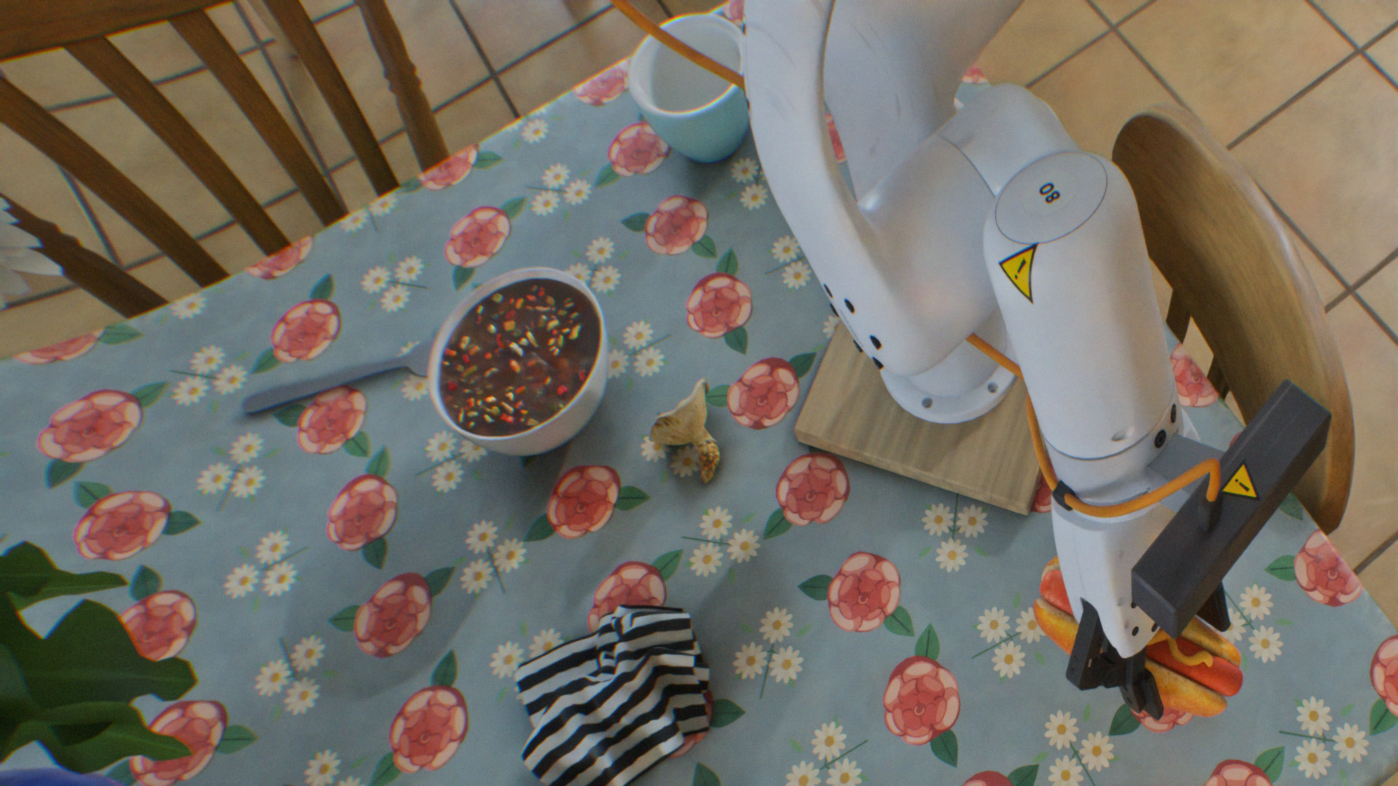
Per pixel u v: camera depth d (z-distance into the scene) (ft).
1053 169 1.643
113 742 2.099
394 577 2.820
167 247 3.707
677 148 3.222
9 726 2.029
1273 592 2.739
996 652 2.696
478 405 2.778
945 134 1.763
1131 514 1.892
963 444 2.872
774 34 1.541
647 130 3.388
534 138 3.390
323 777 2.619
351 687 2.706
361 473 2.943
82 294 6.431
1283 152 6.640
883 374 2.922
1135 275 1.634
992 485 2.823
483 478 2.926
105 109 6.966
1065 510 1.955
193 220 6.649
